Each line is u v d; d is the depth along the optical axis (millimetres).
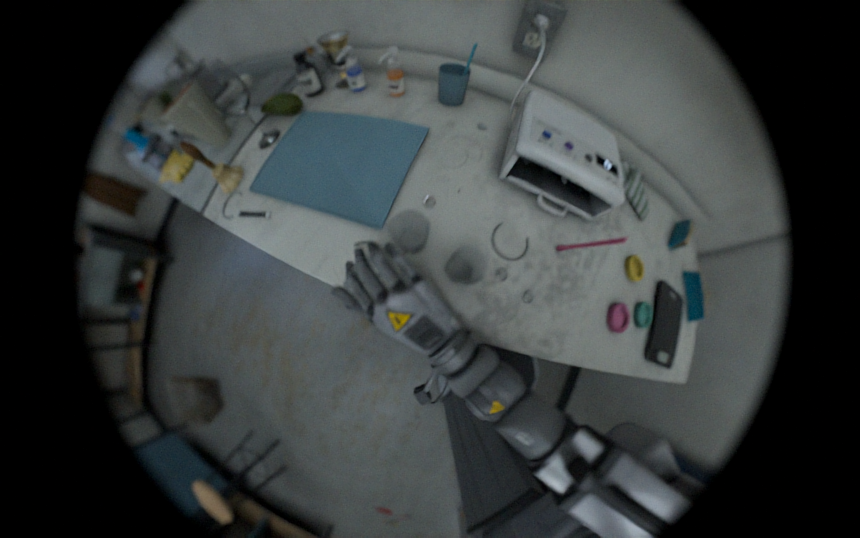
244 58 349
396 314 189
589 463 105
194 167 332
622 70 199
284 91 393
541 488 232
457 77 300
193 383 686
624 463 86
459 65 313
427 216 322
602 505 68
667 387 429
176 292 1036
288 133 349
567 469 109
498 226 321
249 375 983
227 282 1110
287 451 873
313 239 305
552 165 253
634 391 582
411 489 876
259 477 757
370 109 372
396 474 905
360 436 963
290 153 337
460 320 291
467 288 301
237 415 888
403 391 1052
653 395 475
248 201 315
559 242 325
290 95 315
